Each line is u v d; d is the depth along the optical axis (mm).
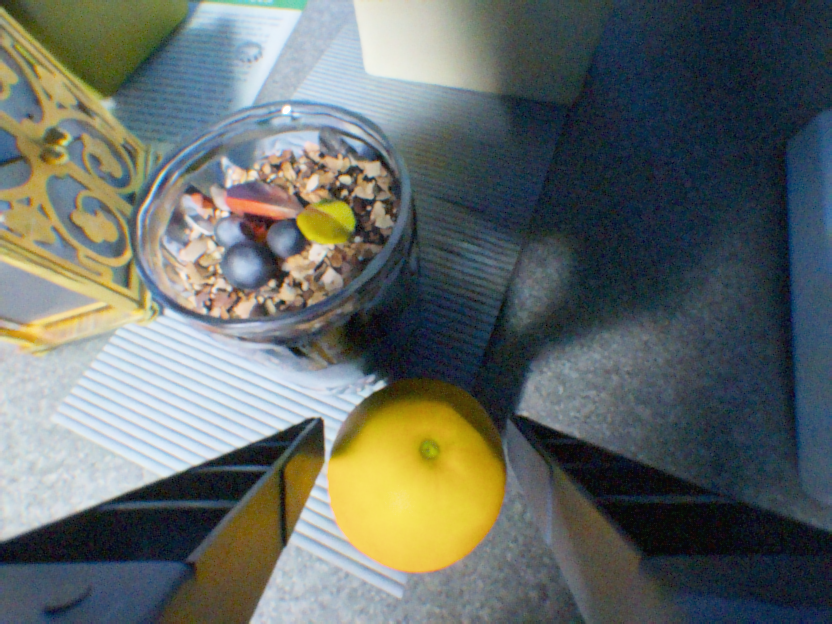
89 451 179
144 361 191
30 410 189
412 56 251
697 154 234
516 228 213
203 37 305
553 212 222
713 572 51
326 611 150
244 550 69
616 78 265
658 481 83
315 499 162
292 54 293
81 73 247
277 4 320
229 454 95
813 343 164
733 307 193
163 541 70
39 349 193
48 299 177
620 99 256
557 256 210
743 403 174
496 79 249
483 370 186
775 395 175
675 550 71
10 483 175
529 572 152
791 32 275
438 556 104
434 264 206
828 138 193
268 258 110
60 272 154
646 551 71
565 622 145
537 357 187
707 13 288
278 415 177
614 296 198
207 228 124
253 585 73
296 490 96
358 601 151
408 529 100
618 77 265
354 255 117
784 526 64
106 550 70
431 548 102
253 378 185
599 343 189
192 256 121
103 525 70
